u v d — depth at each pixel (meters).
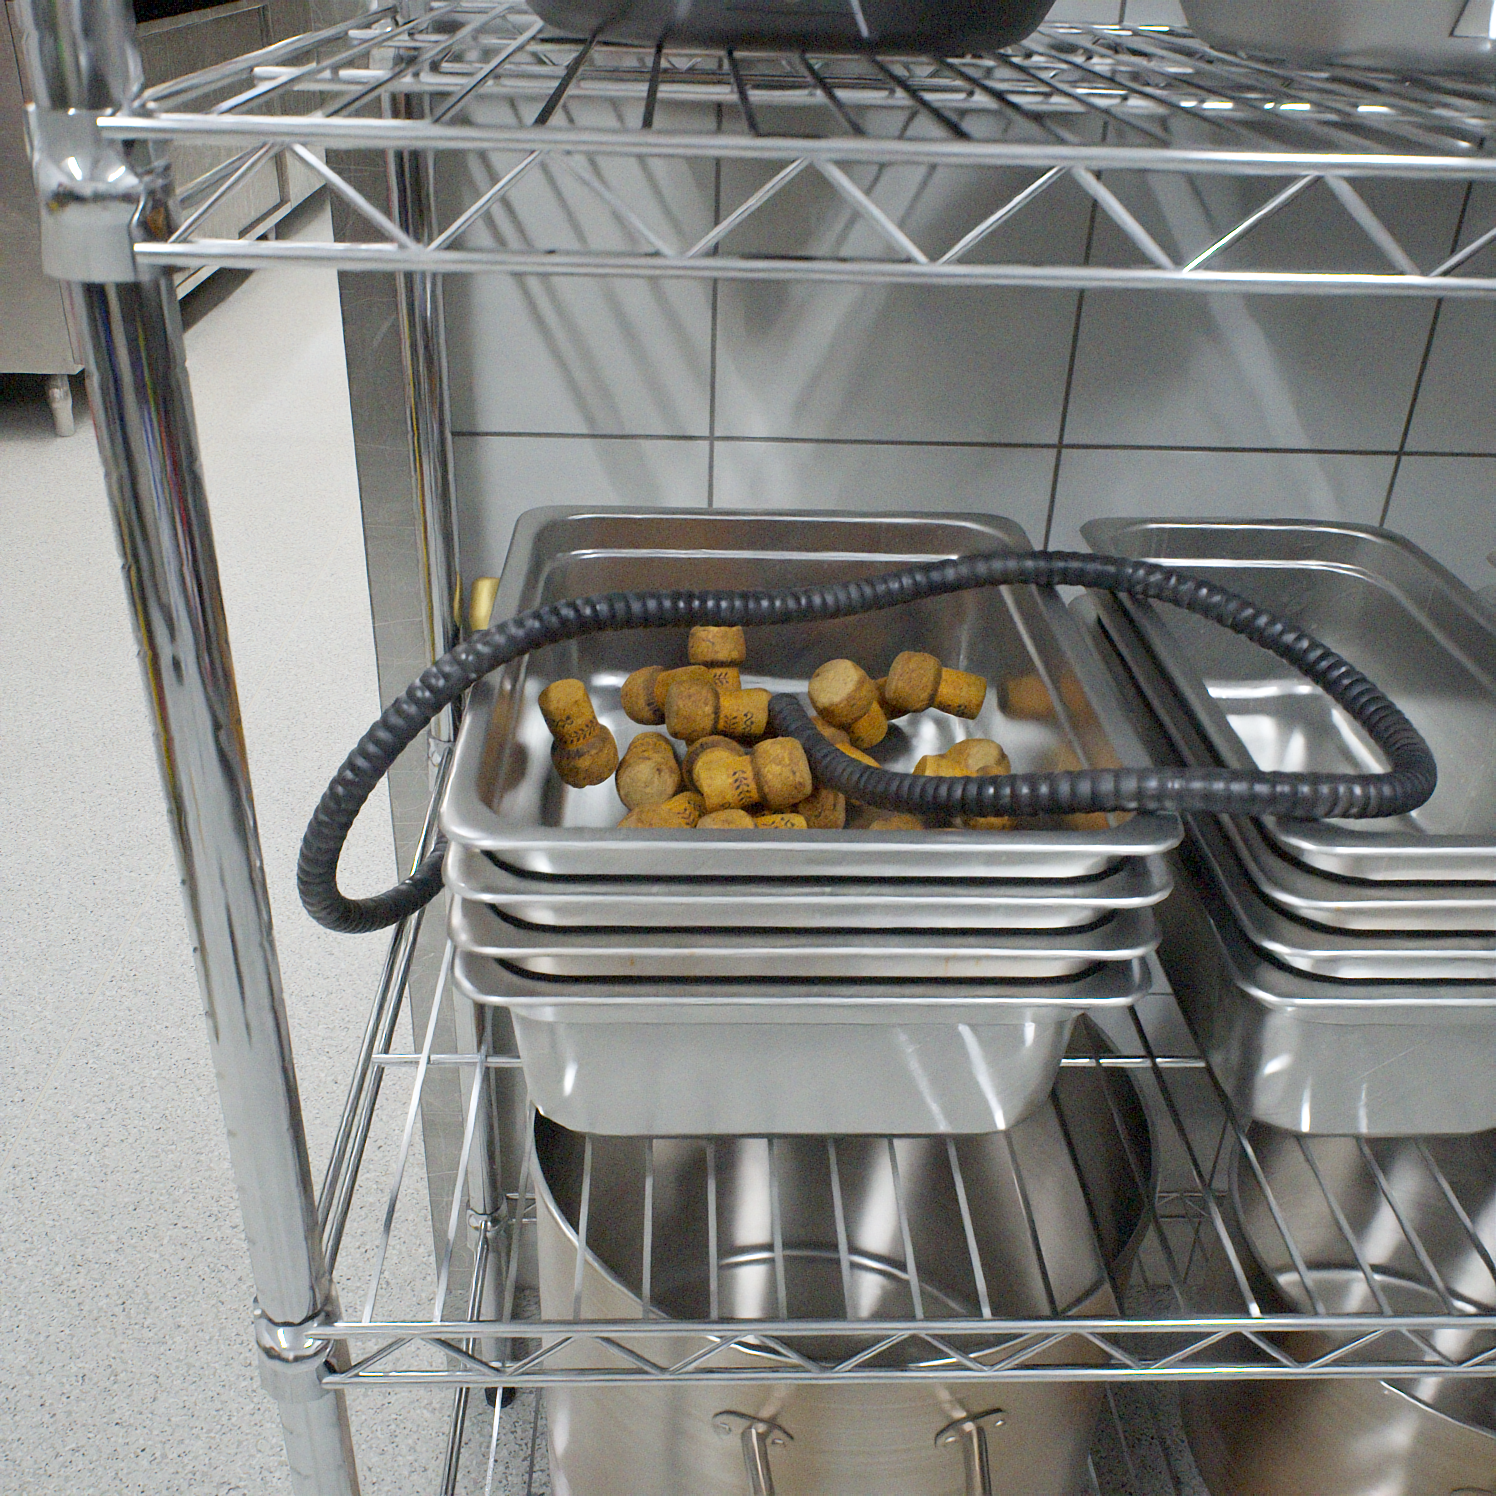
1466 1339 1.018
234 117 0.332
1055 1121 0.893
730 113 0.758
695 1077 0.581
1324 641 0.809
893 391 0.833
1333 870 0.538
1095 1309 0.695
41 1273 1.302
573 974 0.544
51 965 1.670
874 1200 1.030
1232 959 0.569
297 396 3.559
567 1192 0.883
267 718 2.181
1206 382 0.837
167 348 0.361
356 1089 0.635
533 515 0.765
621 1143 0.933
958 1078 0.586
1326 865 0.539
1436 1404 0.972
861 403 0.835
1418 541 0.890
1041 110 0.473
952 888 0.525
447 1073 1.066
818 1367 0.549
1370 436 0.856
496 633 0.594
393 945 0.722
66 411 3.226
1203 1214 1.150
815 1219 1.049
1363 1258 0.572
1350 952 0.539
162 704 0.403
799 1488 0.687
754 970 0.546
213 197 0.339
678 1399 0.685
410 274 0.758
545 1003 0.536
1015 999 0.544
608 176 0.771
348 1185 0.622
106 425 0.366
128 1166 1.413
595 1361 0.723
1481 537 0.890
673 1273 1.034
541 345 0.813
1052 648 0.668
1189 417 0.847
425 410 0.793
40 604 2.496
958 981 0.558
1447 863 0.533
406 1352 1.244
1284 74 0.531
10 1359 1.225
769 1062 0.577
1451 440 0.859
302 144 0.335
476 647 0.592
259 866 0.444
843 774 0.632
